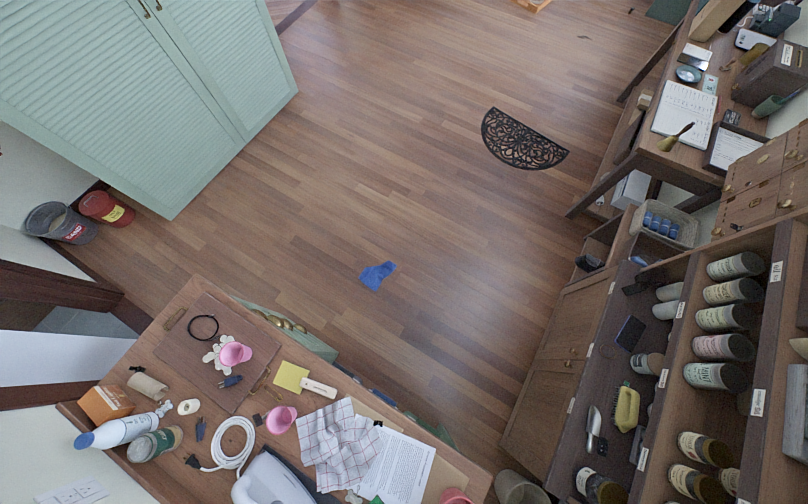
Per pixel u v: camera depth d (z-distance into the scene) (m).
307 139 2.349
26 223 1.822
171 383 0.885
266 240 2.031
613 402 1.112
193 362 0.894
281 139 2.349
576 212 1.999
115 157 1.599
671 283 1.253
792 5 1.597
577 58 2.687
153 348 0.922
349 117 2.432
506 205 2.131
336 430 0.835
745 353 0.812
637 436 1.063
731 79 1.540
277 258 1.983
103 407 0.796
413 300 1.879
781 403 0.635
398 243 2.022
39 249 1.774
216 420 0.850
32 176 1.801
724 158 1.343
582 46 2.745
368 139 2.349
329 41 2.770
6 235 1.676
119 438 0.728
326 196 2.158
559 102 2.492
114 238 2.036
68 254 1.947
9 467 0.605
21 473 0.608
